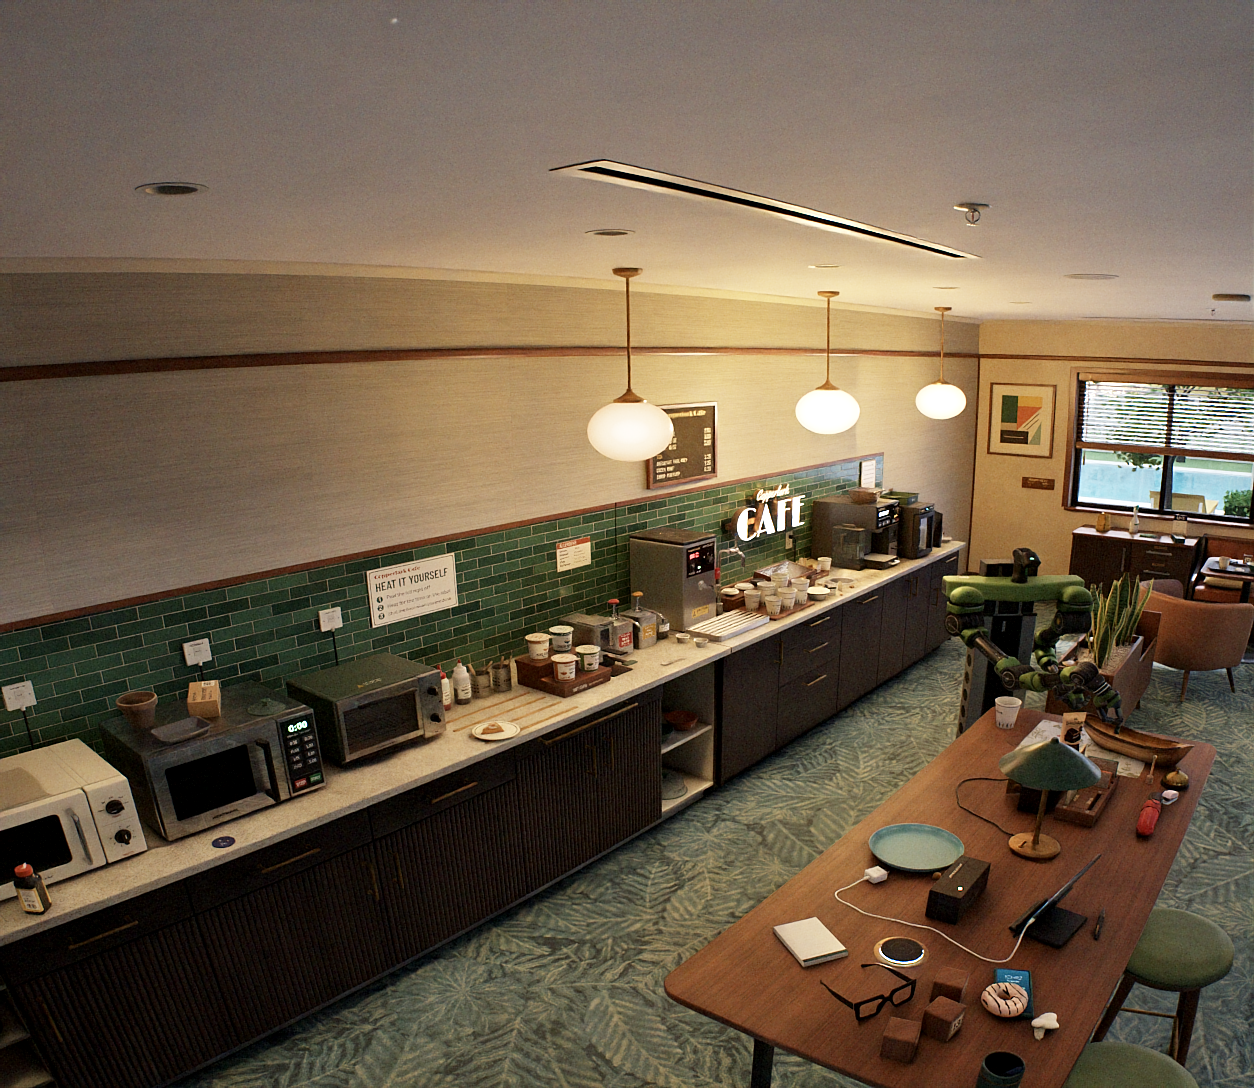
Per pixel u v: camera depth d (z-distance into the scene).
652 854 3.703
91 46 0.759
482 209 1.965
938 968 1.760
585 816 3.439
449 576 3.516
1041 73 0.936
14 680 2.304
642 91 1.073
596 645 3.637
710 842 3.795
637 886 3.456
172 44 0.787
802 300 5.154
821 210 2.024
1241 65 0.826
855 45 0.882
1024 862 2.161
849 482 5.983
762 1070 1.803
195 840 2.274
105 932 1.972
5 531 2.251
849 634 4.968
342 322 2.990
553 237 2.482
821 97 1.092
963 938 1.861
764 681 4.326
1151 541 6.604
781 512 5.217
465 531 3.552
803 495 5.389
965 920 1.929
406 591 3.365
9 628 2.277
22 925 1.809
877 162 1.483
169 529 2.636
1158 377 6.704
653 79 1.021
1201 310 4.993
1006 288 4.127
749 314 4.830
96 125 1.040
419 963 2.934
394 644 3.362
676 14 0.801
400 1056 2.452
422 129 1.227
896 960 1.785
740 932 1.931
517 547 3.779
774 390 5.129
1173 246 2.336
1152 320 6.477
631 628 3.870
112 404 2.437
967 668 3.758
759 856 3.668
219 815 2.342
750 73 0.995
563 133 1.288
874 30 0.832
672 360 4.387
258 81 0.942
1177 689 5.332
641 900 3.356
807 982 1.741
